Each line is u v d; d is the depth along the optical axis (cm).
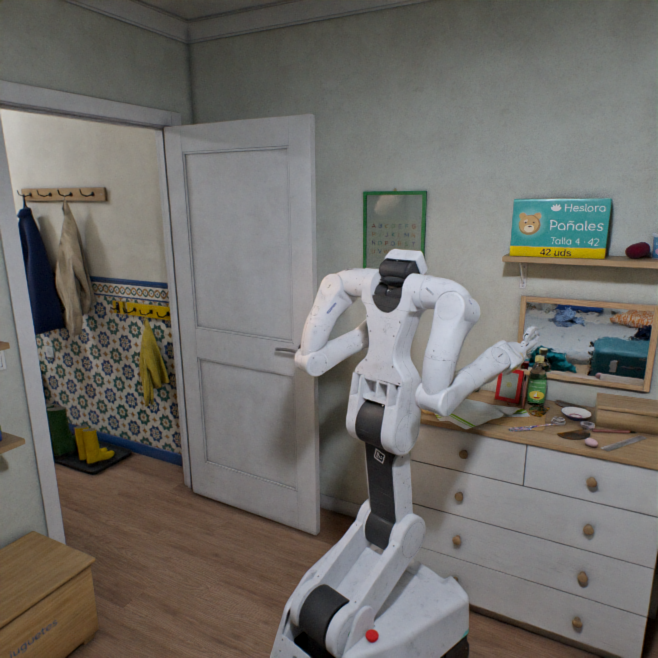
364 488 285.2
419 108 227.6
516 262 223.1
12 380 212.1
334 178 253.2
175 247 279.5
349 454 284.9
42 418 224.2
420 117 228.3
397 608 177.0
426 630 170.7
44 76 210.3
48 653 195.0
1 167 198.5
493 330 234.0
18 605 182.7
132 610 227.8
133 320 339.9
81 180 333.5
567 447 186.2
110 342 355.0
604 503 185.7
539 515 197.6
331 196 256.0
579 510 190.3
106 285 344.4
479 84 214.6
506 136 214.2
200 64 273.9
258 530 280.8
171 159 267.5
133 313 335.9
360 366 174.5
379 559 175.8
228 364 279.5
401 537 178.1
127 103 245.8
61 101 216.4
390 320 164.7
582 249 196.8
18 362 213.5
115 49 237.2
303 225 237.6
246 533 278.4
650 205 196.8
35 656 190.4
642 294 204.4
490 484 203.9
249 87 263.6
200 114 280.8
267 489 284.9
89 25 225.0
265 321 261.8
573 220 195.8
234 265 263.8
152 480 331.2
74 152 330.8
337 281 178.4
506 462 199.0
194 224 270.9
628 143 195.8
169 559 259.2
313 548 266.2
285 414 268.5
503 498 202.7
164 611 227.1
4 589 190.2
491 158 218.6
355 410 174.1
